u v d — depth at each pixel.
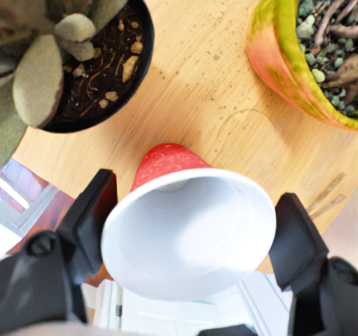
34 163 0.147
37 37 0.054
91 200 0.062
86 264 0.057
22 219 0.336
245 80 0.162
